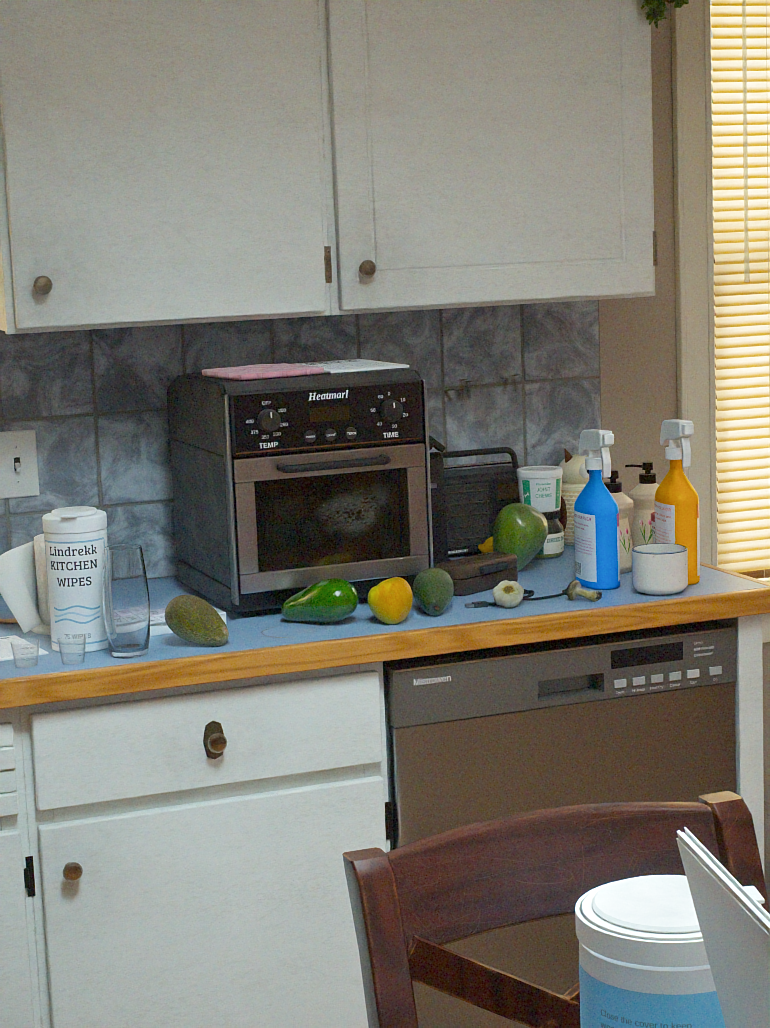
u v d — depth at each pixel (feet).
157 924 9.361
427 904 5.404
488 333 11.780
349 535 10.247
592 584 10.410
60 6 9.609
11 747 8.998
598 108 10.712
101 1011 9.318
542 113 10.597
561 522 11.728
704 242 12.194
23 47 9.572
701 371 12.307
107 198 9.817
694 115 12.052
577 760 10.041
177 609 9.353
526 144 10.588
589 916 3.770
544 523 10.905
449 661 9.751
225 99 9.964
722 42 12.181
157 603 10.519
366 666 9.642
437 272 10.502
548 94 10.595
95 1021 9.314
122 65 9.755
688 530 10.374
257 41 9.984
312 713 9.502
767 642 12.814
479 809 9.882
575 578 10.754
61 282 9.790
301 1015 9.695
